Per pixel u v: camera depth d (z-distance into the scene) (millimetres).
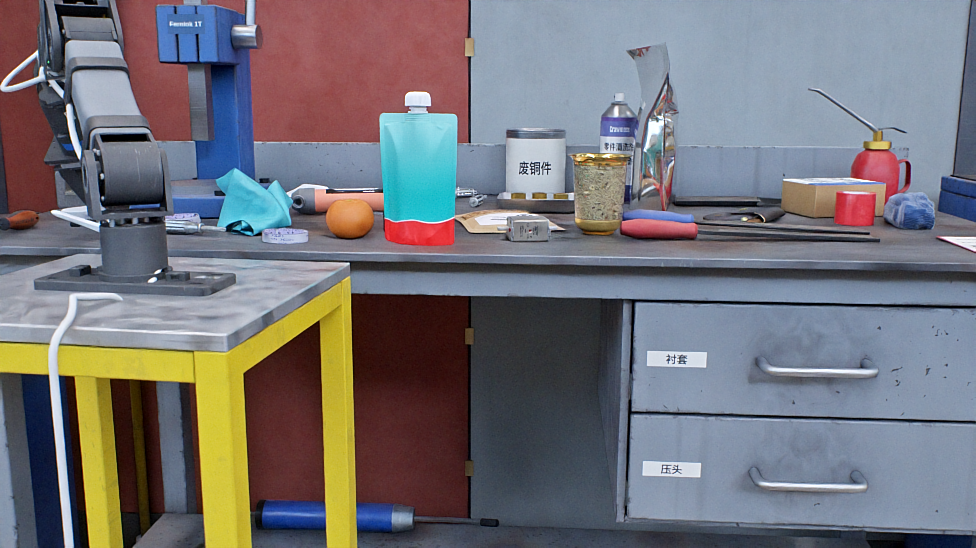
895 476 1175
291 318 906
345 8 1830
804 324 1145
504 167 1770
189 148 1807
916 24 1760
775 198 1745
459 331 1944
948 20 1755
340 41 1844
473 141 1864
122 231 903
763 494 1193
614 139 1625
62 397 1897
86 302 869
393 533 1802
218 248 1147
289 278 989
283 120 1883
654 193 1508
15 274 1003
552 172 1645
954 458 1165
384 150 1192
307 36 1846
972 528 1181
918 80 1780
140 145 927
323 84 1863
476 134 1861
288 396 2000
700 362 1164
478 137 1862
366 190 1485
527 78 1832
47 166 1938
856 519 1190
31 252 1155
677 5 1785
